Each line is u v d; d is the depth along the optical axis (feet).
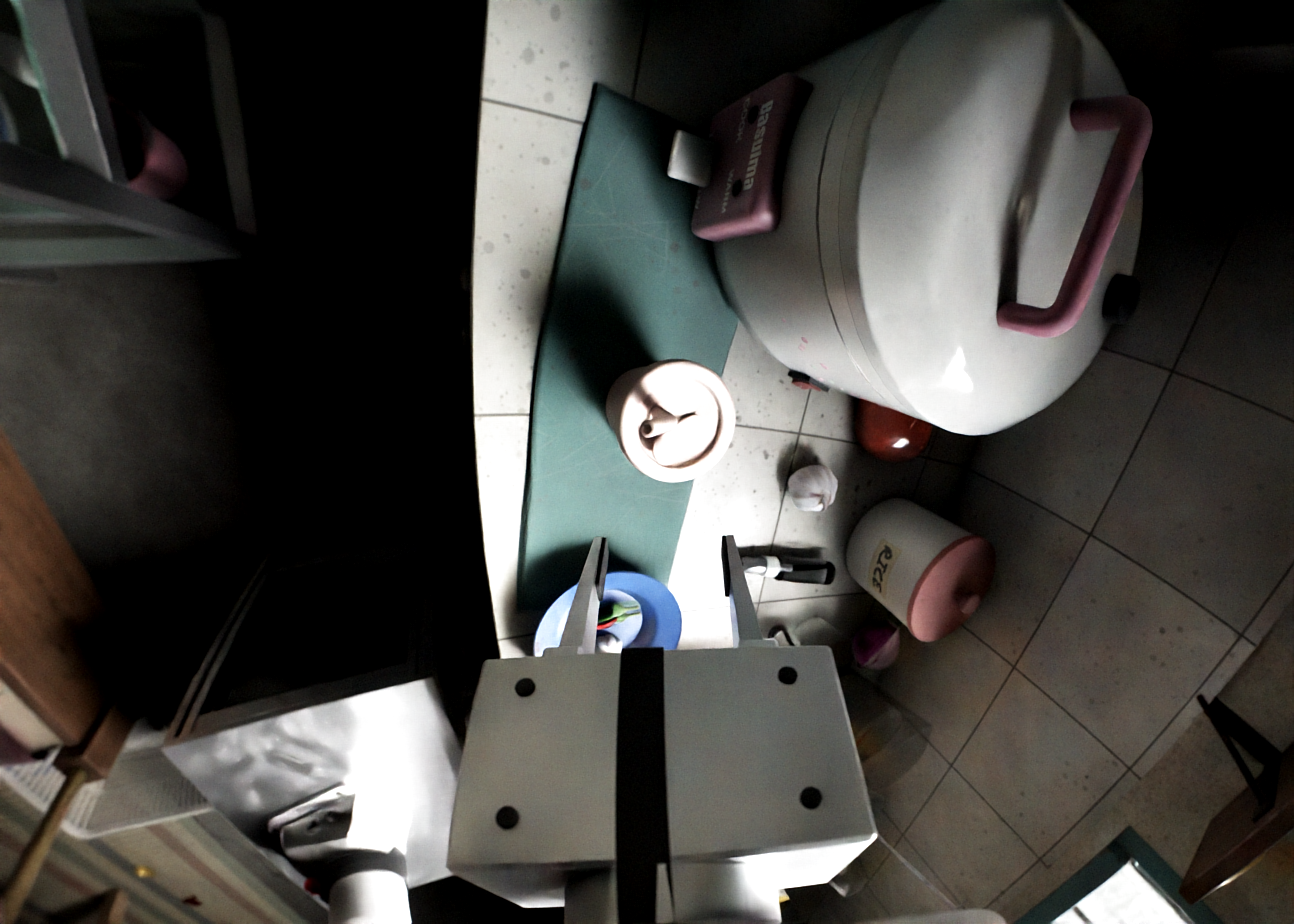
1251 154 0.664
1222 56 0.414
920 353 0.671
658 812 0.371
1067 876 1.921
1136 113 0.331
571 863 0.341
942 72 0.343
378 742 1.734
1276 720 1.140
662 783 0.385
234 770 1.330
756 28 0.523
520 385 0.875
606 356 0.931
